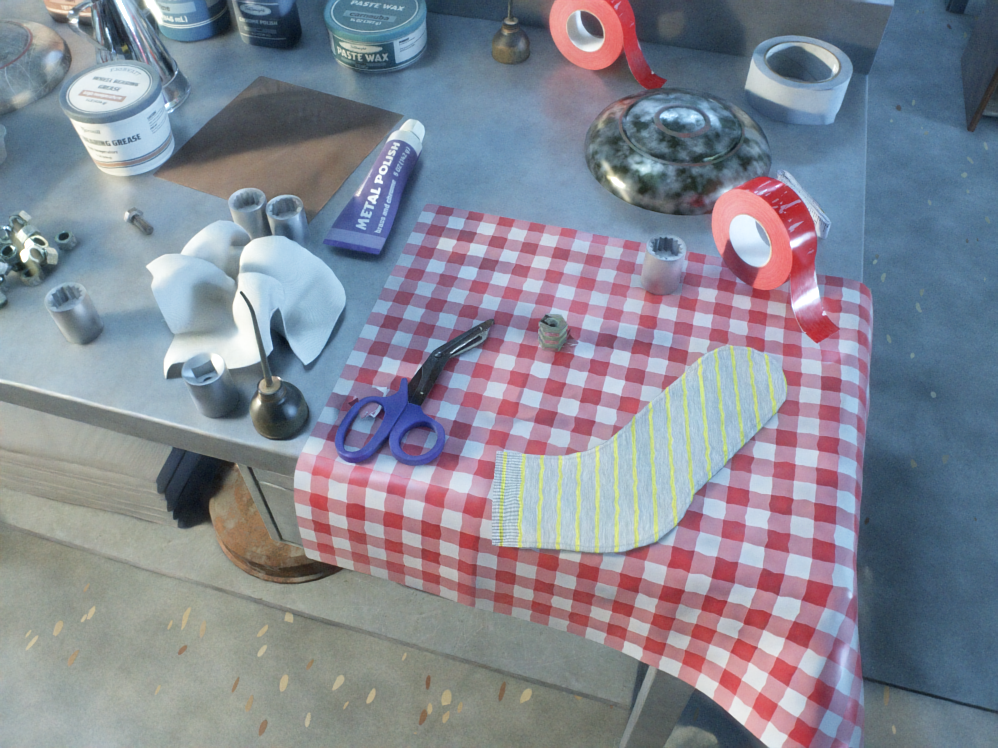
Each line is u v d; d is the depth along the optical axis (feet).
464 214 2.880
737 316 2.574
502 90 3.323
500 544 2.185
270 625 5.007
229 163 3.075
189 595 5.131
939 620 4.934
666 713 3.504
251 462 2.403
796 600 2.043
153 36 3.163
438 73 3.405
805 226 2.418
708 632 2.159
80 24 3.696
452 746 4.569
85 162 3.106
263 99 3.315
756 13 3.288
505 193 2.946
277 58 3.499
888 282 6.605
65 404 2.471
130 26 3.064
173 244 2.825
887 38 8.736
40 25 3.550
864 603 5.011
